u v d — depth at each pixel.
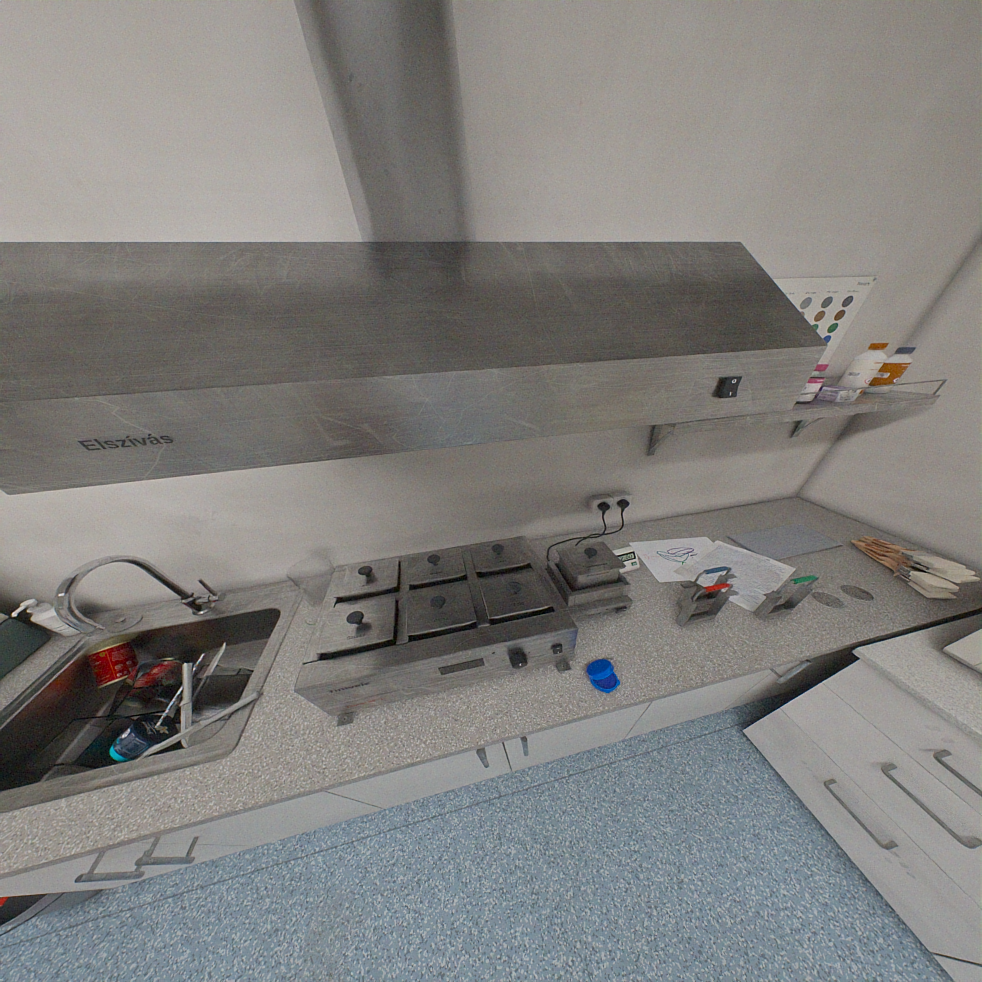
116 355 0.258
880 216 0.699
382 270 0.330
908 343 0.939
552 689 0.657
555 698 0.641
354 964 0.783
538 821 0.998
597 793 1.052
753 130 0.560
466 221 0.414
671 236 0.636
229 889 0.902
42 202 0.443
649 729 1.073
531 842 0.957
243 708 0.650
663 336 0.337
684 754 1.137
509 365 0.299
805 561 0.972
